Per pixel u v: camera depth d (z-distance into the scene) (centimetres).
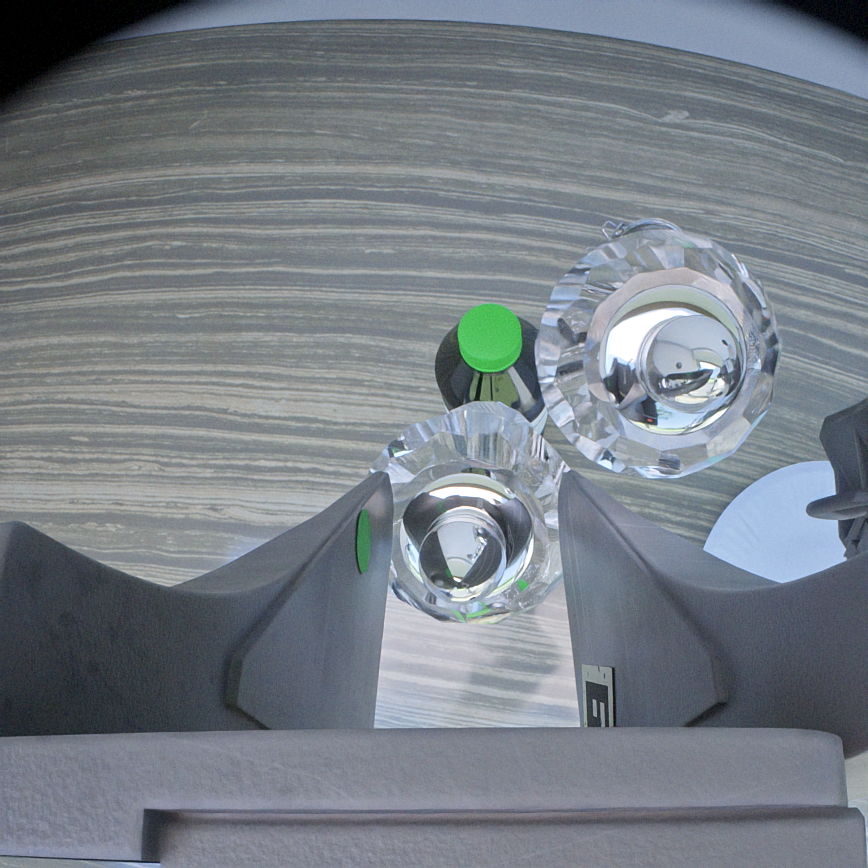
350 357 42.5
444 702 50.2
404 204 38.5
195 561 47.9
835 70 30.8
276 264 40.4
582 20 31.6
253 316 41.7
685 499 44.3
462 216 38.7
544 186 37.6
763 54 31.3
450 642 48.7
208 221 39.3
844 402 40.9
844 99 32.8
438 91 35.3
